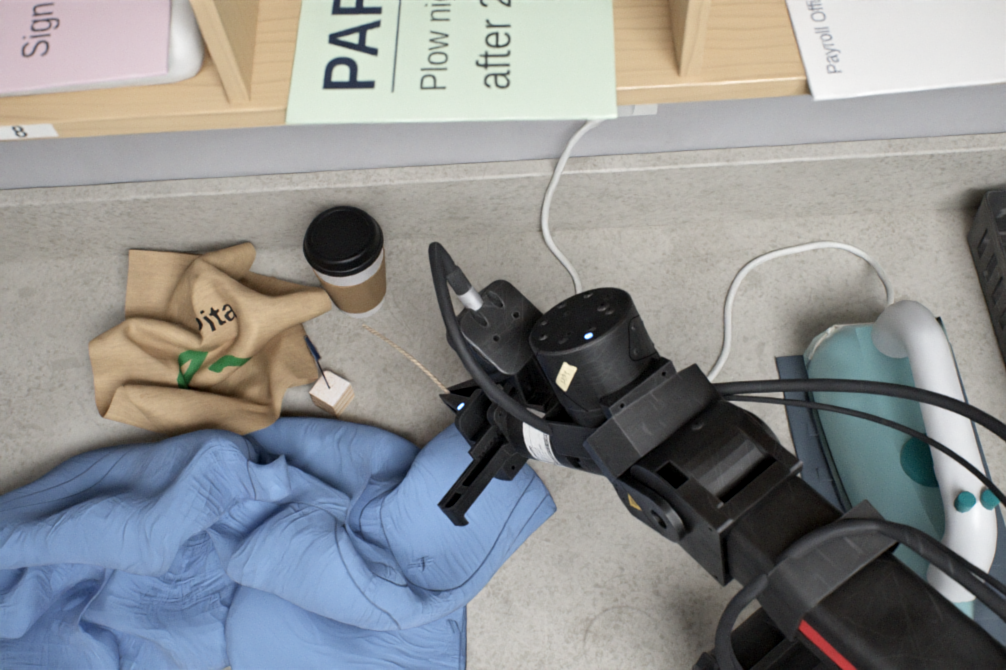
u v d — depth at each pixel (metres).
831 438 0.910
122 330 0.933
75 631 0.828
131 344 0.932
